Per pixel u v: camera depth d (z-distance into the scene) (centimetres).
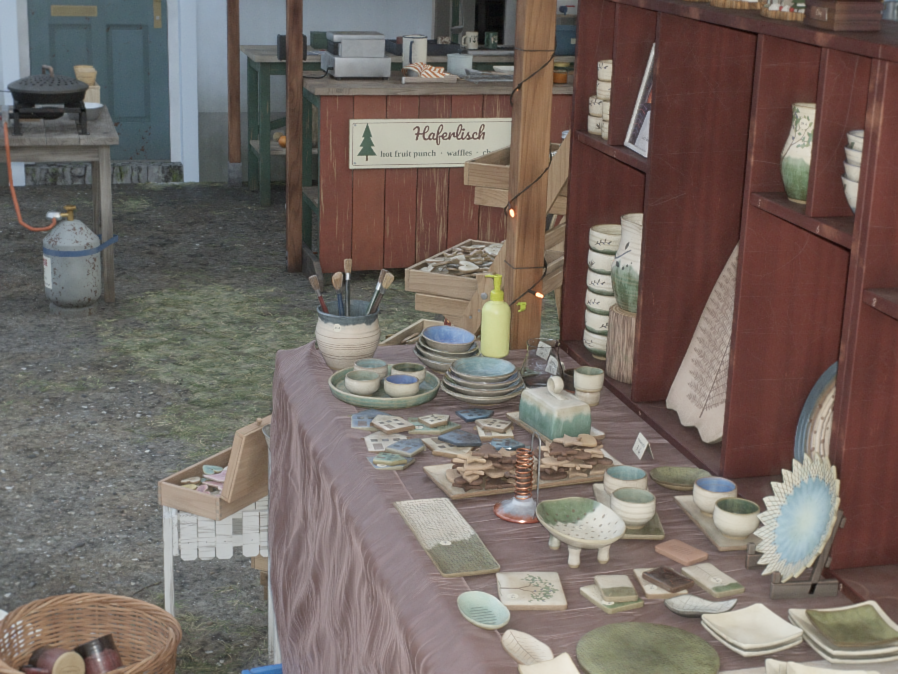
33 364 563.1
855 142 207.5
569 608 205.4
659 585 210.7
